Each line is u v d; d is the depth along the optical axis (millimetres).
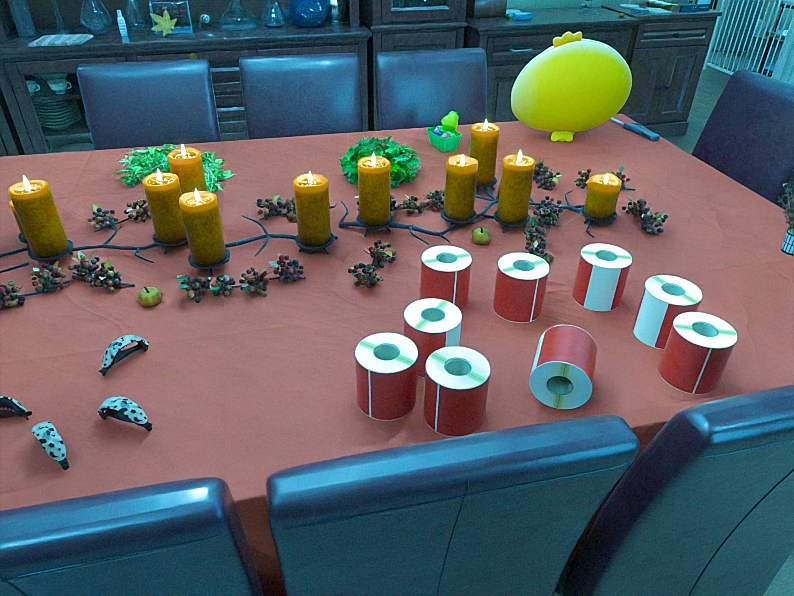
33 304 1232
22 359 1092
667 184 1766
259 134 2096
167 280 1312
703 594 1082
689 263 1398
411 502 624
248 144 1987
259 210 1523
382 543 693
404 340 984
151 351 1115
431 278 1183
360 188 1417
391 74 2115
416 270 1358
